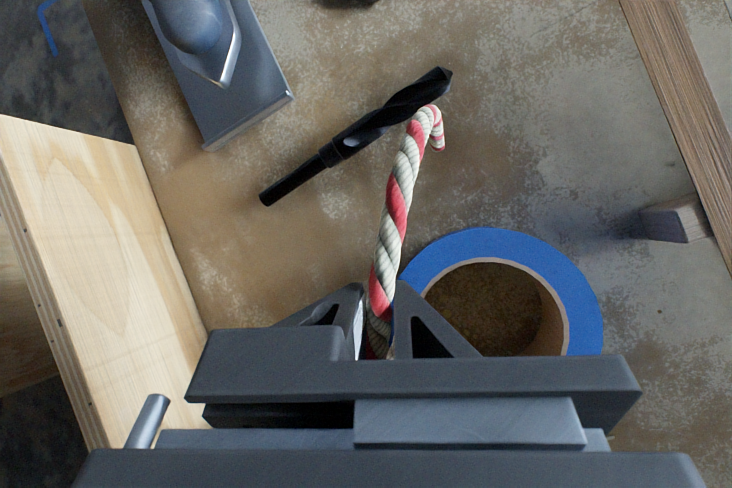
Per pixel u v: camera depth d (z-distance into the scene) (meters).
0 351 1.053
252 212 0.282
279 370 0.075
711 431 0.217
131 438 0.073
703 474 0.219
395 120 0.234
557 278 0.187
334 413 0.077
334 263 0.268
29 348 1.120
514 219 0.235
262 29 0.267
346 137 0.240
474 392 0.067
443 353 0.106
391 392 0.069
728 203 0.174
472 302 0.246
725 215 0.175
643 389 0.224
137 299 0.254
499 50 0.229
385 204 0.116
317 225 0.269
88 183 0.252
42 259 0.207
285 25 0.263
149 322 0.256
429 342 0.113
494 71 0.231
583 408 0.069
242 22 0.267
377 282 0.115
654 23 0.176
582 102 0.220
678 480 0.054
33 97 1.389
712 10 0.201
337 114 0.258
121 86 0.303
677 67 0.175
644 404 0.224
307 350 0.078
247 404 0.081
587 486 0.054
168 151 0.297
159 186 0.301
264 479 0.061
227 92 0.275
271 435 0.074
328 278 0.270
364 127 0.236
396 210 0.113
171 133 0.294
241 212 0.284
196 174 0.292
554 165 0.226
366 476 0.059
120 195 0.273
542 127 0.226
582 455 0.057
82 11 1.300
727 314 0.210
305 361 0.076
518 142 0.230
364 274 0.263
